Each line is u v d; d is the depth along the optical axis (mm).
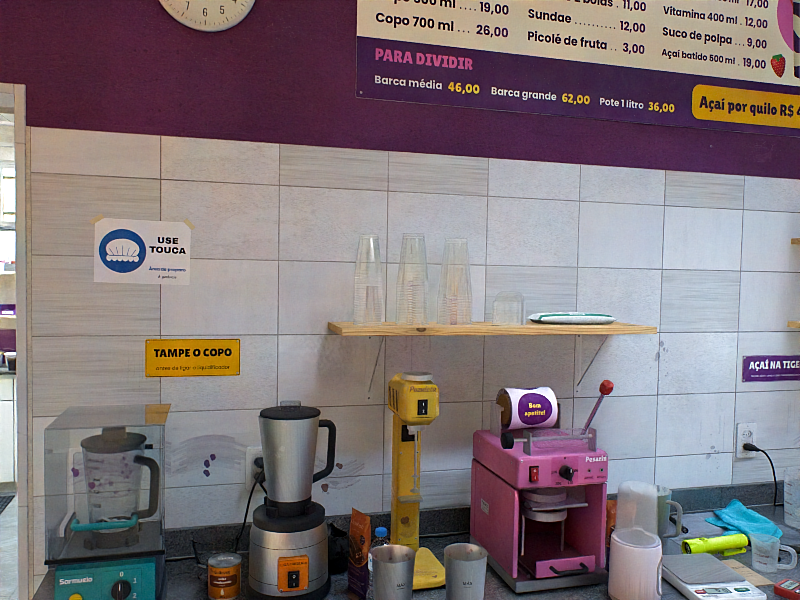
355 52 1840
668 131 2115
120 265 1703
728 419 2226
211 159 1751
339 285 1857
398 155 1883
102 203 1686
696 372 2183
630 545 1505
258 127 1781
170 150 1723
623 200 2080
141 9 1691
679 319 2156
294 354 1833
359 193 1859
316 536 1517
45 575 1640
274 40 1781
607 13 2032
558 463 1596
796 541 1939
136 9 1688
